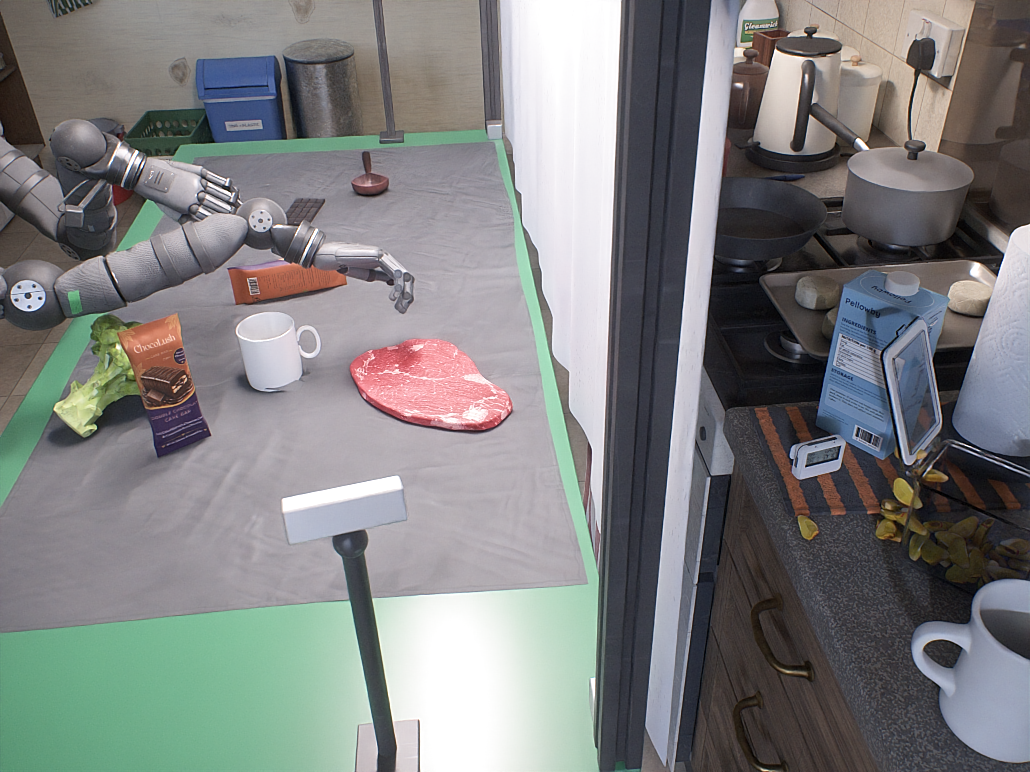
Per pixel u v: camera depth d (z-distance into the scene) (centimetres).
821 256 150.3
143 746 88.2
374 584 104.6
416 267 169.6
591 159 102.6
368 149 221.3
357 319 154.3
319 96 381.9
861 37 197.0
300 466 122.4
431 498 116.6
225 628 99.9
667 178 52.2
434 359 140.1
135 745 88.3
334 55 375.8
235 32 396.4
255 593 103.9
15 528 113.7
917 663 74.2
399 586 104.3
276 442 126.8
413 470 121.2
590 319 114.3
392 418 130.9
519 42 164.1
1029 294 90.1
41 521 114.6
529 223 178.6
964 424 101.7
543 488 117.7
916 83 166.8
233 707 91.6
